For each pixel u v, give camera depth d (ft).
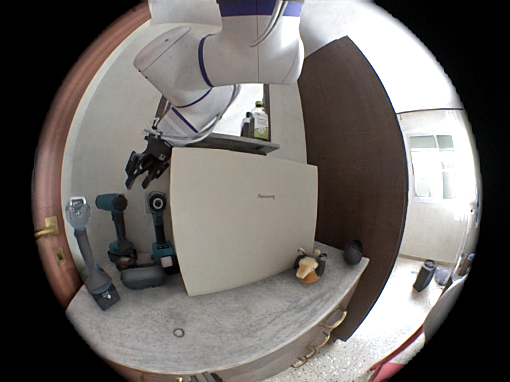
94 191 0.791
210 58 0.309
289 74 0.399
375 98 1.030
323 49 1.416
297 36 0.224
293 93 2.385
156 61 0.210
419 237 2.657
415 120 2.245
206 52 0.282
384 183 1.216
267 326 0.525
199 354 0.259
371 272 1.246
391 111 0.875
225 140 1.380
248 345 0.376
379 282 1.064
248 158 0.931
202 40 0.242
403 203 0.947
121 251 0.764
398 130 0.876
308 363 0.892
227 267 0.884
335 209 2.003
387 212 1.173
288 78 0.429
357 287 1.389
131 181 0.713
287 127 2.295
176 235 0.705
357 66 1.017
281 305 0.712
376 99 1.022
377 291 1.036
